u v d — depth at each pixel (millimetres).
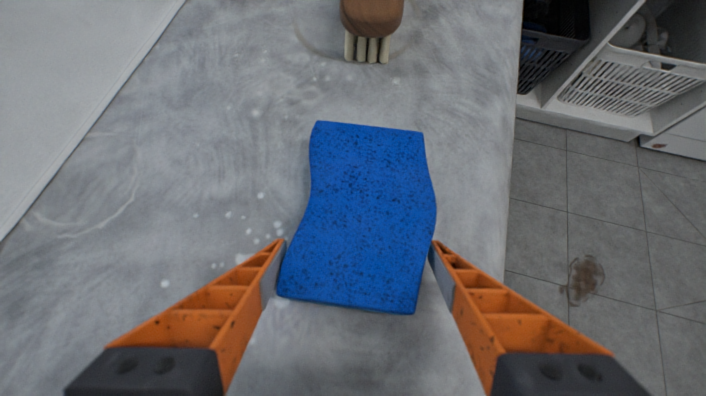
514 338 94
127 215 171
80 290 154
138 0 242
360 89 210
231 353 89
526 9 1101
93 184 178
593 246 1092
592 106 1166
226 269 159
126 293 154
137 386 68
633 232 1116
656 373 932
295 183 180
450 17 242
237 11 241
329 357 143
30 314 149
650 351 957
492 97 209
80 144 189
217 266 160
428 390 139
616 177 1208
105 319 149
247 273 121
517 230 1112
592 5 1001
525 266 1059
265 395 137
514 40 234
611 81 1035
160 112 200
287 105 204
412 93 210
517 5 250
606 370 73
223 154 188
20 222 168
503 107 206
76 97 202
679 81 967
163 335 93
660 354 954
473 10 246
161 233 167
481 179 183
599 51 963
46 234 165
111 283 156
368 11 185
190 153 187
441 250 145
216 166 184
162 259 161
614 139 1282
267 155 188
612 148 1264
